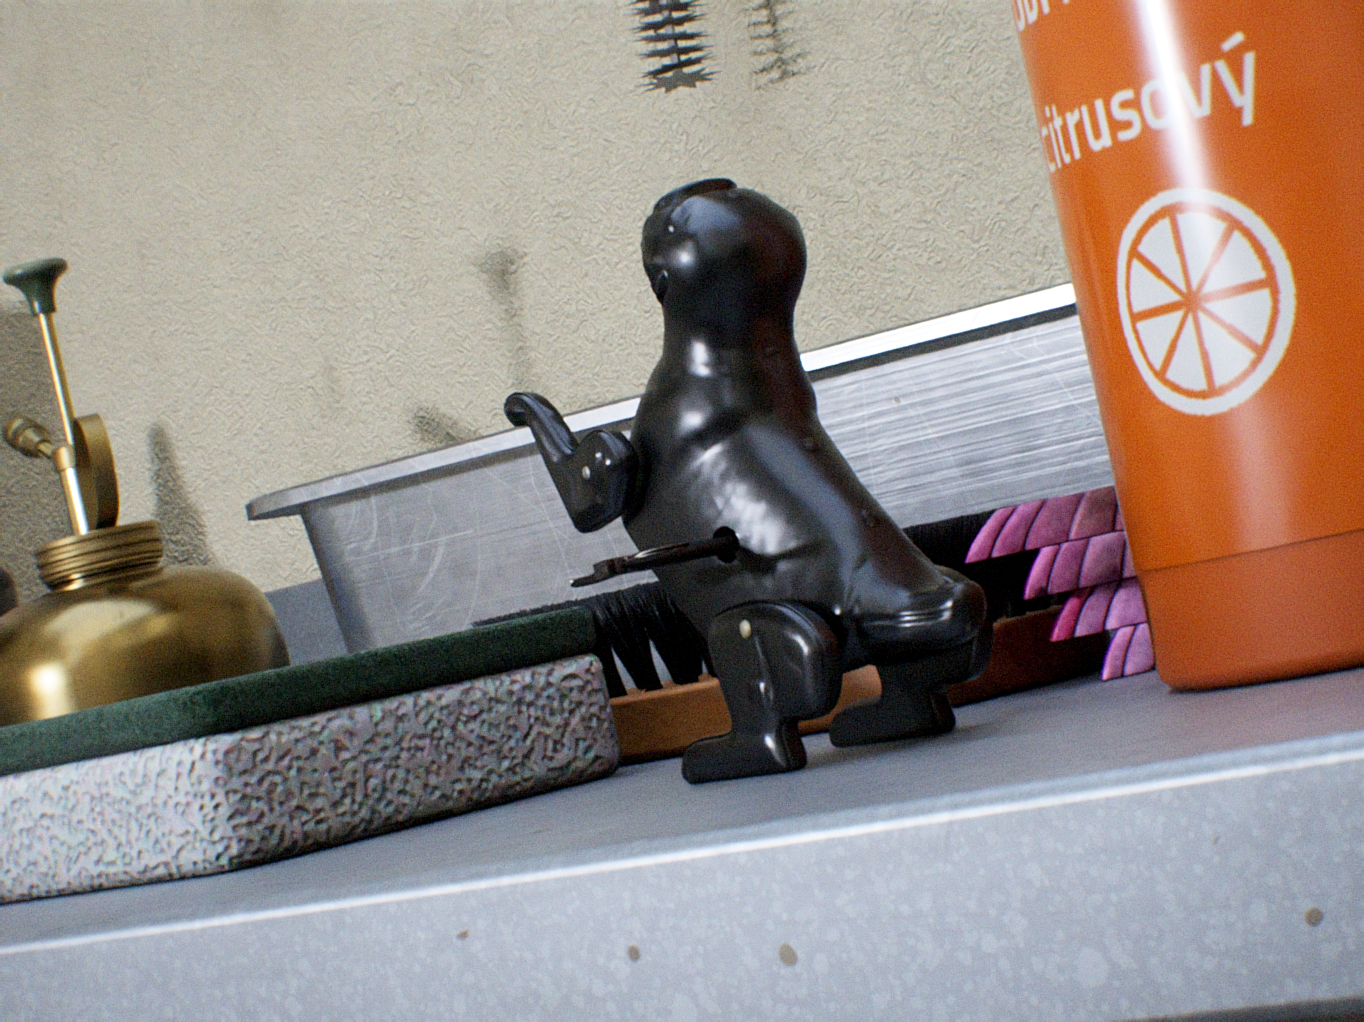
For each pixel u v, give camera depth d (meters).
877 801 0.390
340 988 0.444
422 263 1.155
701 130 1.070
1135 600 0.557
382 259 1.167
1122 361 0.463
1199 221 0.446
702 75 1.018
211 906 0.462
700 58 1.016
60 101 1.268
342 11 1.166
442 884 0.430
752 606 0.486
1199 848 0.356
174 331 1.241
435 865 0.444
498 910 0.424
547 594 0.727
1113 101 0.454
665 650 0.611
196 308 1.232
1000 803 0.372
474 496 0.734
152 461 1.257
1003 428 0.649
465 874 0.428
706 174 1.071
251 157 1.204
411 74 1.148
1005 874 0.373
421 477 0.742
